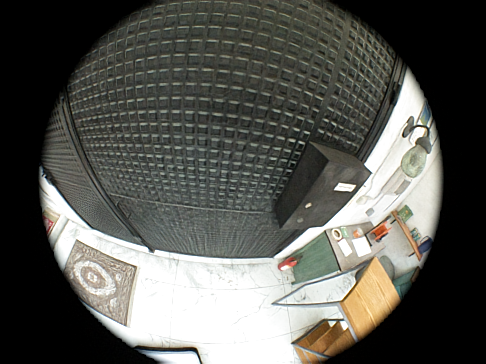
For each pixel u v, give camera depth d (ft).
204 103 1.042
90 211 2.263
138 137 1.176
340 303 1.067
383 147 1.276
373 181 1.799
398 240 2.716
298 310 2.840
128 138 1.154
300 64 0.809
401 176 1.481
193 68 0.824
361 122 1.155
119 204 1.979
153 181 1.644
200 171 1.561
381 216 3.394
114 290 2.042
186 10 0.422
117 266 2.733
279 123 1.226
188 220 2.354
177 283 3.138
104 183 1.597
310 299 3.149
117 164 1.371
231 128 1.243
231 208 2.110
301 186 1.481
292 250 3.868
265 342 1.934
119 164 1.389
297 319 2.562
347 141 1.348
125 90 0.811
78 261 1.926
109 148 1.183
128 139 1.162
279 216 1.960
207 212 2.181
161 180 1.641
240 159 1.480
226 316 2.606
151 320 1.859
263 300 3.165
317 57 0.736
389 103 0.856
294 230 2.896
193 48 0.693
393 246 2.875
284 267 3.826
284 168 1.621
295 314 2.725
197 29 0.572
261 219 2.412
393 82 0.646
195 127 1.208
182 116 1.116
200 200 1.934
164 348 1.207
